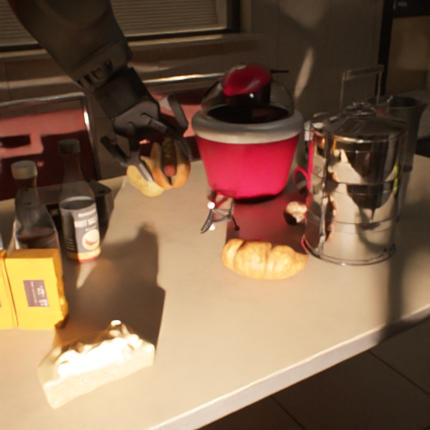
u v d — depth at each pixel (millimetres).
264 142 966
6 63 1898
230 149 977
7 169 1388
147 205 1048
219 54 2320
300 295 740
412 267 803
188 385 582
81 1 695
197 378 592
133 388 580
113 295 752
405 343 1833
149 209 1030
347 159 747
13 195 1408
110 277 798
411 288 750
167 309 717
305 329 669
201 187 1131
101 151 2197
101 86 790
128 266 827
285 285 765
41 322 678
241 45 2360
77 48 746
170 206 1041
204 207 1032
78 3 694
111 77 783
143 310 716
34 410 554
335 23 2583
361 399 1598
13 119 1373
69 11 694
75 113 1453
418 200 1038
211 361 618
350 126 748
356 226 785
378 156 741
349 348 648
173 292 755
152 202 1062
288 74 2545
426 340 1846
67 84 2033
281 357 621
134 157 850
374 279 774
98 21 741
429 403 1576
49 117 1418
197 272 805
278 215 989
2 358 632
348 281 771
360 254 804
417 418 1524
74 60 756
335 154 753
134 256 857
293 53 2518
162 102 823
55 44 747
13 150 1386
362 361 1754
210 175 1050
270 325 679
